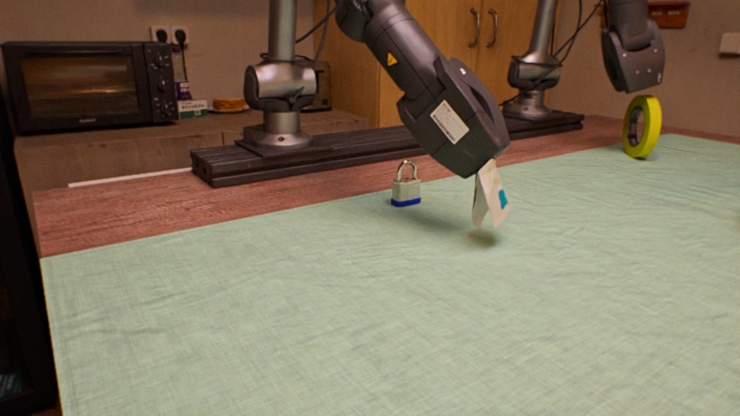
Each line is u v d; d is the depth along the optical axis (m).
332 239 0.605
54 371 1.526
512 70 1.206
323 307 0.458
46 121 1.455
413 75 0.573
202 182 0.824
